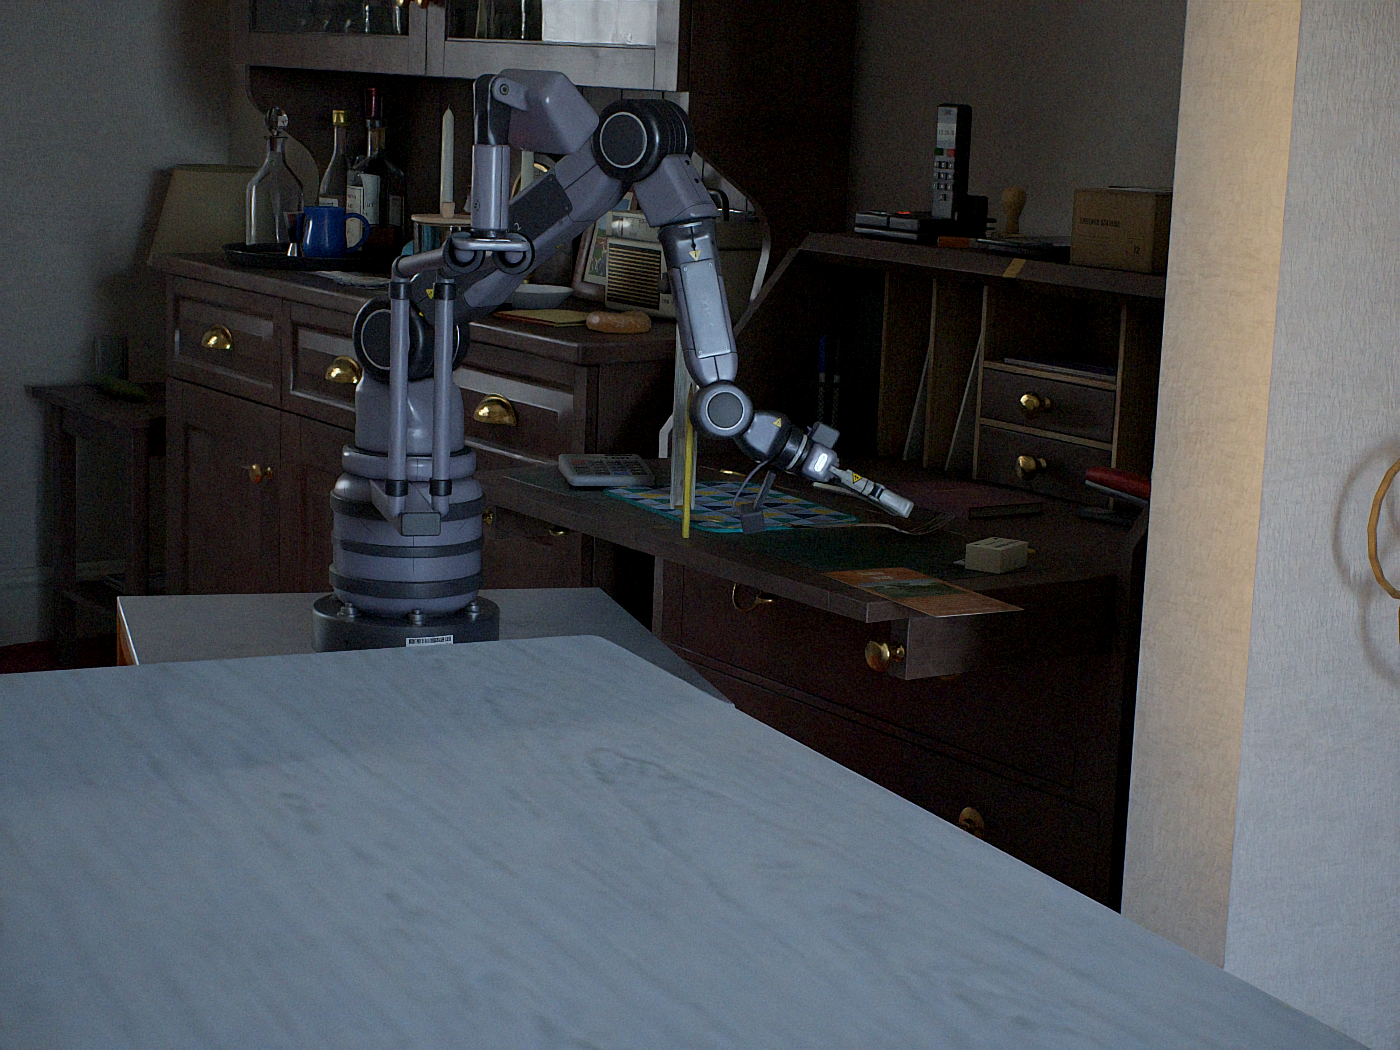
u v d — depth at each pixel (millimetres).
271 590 4299
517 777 1722
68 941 1379
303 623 2932
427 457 2741
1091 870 2694
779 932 1438
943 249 3134
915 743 2922
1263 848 2108
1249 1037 1311
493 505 3110
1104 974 1393
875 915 1474
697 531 2774
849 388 3315
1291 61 1979
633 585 3561
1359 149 2032
